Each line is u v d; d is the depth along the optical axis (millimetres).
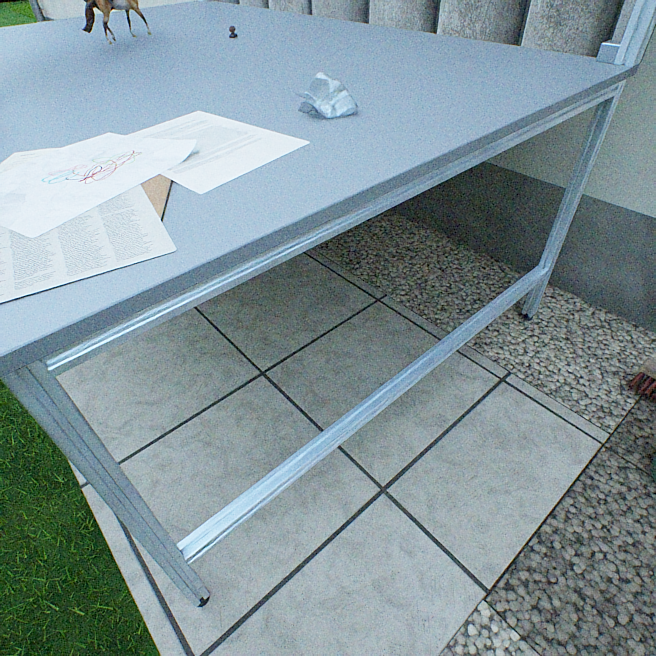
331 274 1687
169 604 886
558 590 880
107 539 983
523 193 1513
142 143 686
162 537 664
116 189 568
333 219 563
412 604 870
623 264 1373
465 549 943
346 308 1537
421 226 1924
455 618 851
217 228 498
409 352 1374
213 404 1252
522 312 1455
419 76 939
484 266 1692
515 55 1047
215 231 493
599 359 1325
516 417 1184
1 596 897
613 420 1166
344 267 1717
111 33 1328
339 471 1085
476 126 708
